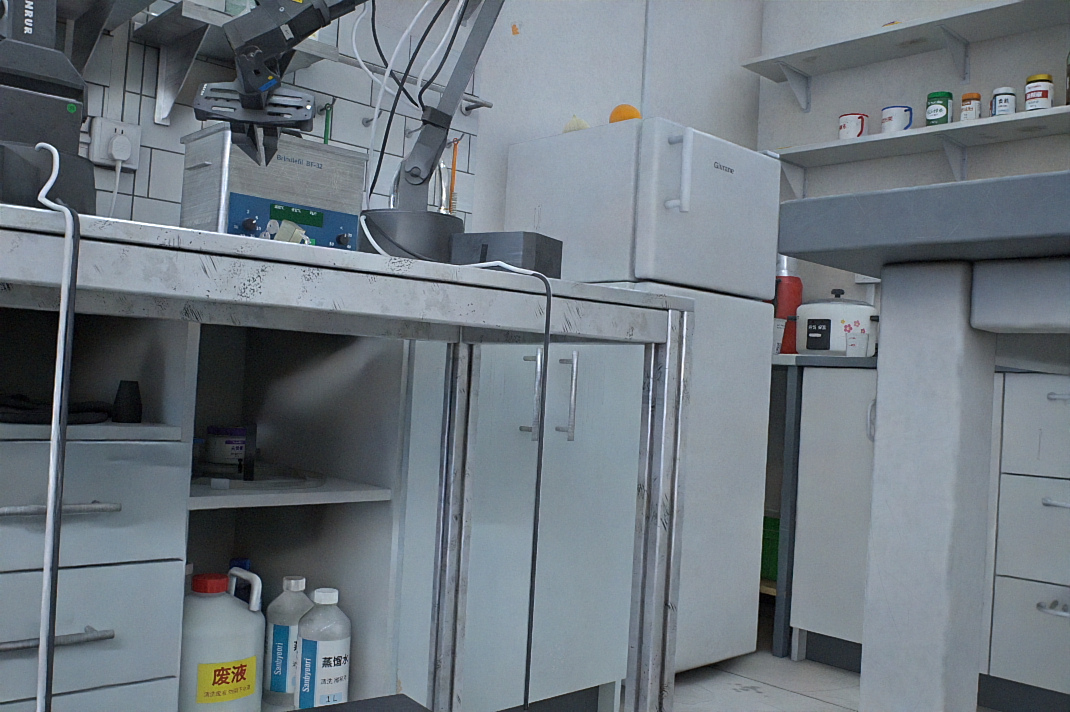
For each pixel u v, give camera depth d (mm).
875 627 427
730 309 2289
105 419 1315
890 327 431
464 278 904
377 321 1340
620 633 1941
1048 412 2046
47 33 914
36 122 886
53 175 776
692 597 2209
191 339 1337
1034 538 2050
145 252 735
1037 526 2048
